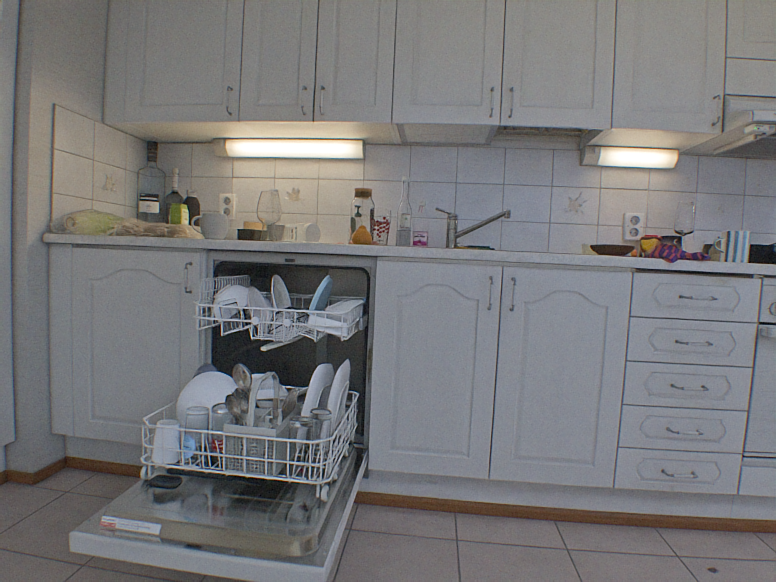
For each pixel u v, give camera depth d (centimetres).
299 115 178.3
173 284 159.8
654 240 184.1
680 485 144.8
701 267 137.5
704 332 141.5
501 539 144.3
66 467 175.3
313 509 112.6
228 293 151.0
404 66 172.8
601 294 144.1
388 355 152.6
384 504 162.0
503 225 204.5
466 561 132.7
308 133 195.1
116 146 196.4
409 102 173.4
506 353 148.4
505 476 150.8
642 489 146.2
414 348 151.6
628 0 162.6
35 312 159.9
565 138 198.1
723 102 161.7
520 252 143.7
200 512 108.5
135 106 185.4
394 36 172.6
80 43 171.8
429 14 170.7
